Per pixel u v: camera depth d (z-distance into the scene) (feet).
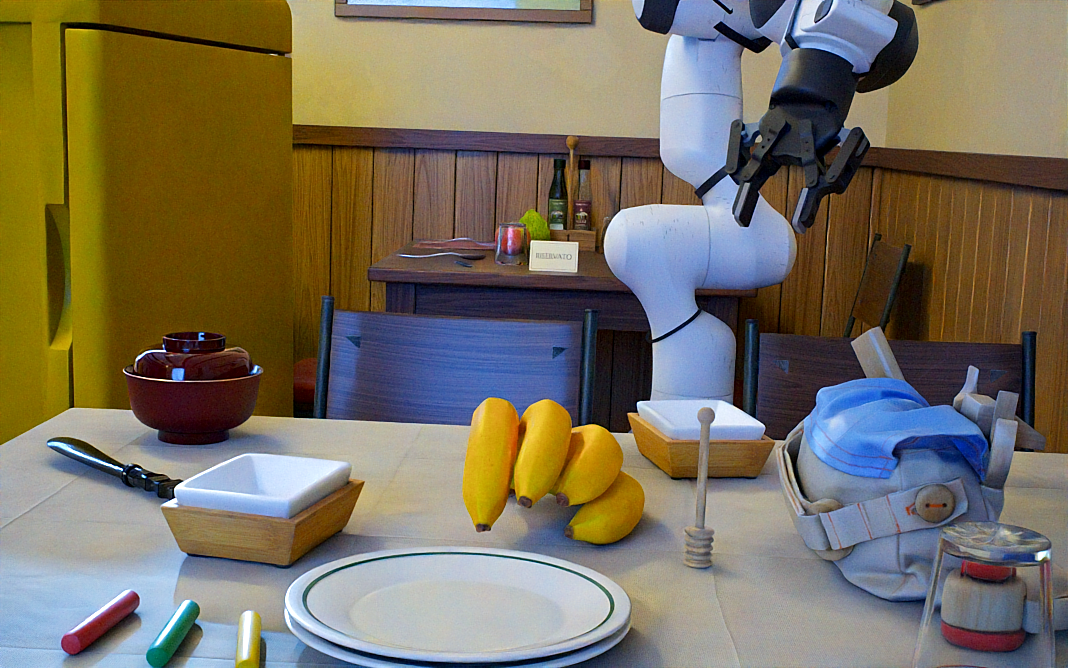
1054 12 7.836
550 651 2.476
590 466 3.389
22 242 7.526
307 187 12.527
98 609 2.846
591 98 12.316
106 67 7.349
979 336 9.060
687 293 6.227
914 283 10.938
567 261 9.998
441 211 12.506
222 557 3.180
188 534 3.175
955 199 9.816
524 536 3.468
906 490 3.011
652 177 12.390
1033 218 8.062
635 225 6.194
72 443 4.014
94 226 7.387
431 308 9.971
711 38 6.179
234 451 4.231
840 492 3.129
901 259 10.310
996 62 8.936
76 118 7.315
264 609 2.883
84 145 7.326
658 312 6.281
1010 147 8.554
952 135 9.958
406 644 2.582
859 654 2.761
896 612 3.016
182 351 4.238
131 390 4.254
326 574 2.860
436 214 12.511
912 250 11.044
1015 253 8.372
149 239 7.893
